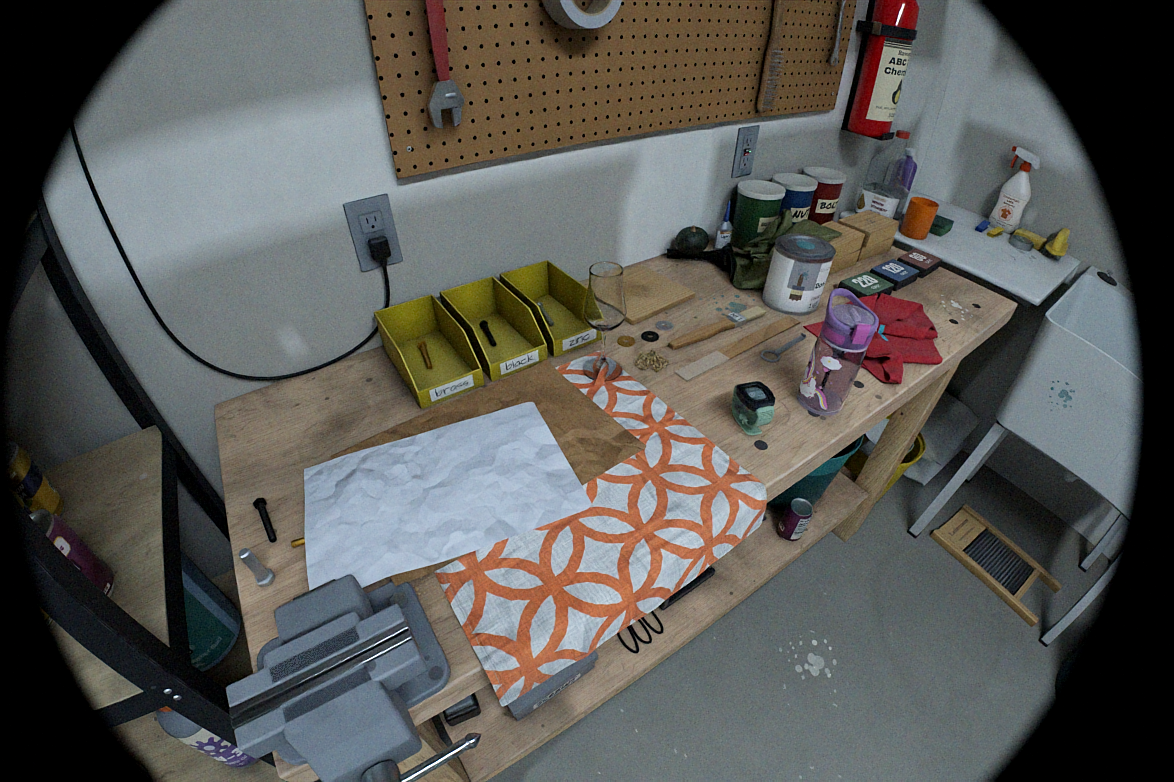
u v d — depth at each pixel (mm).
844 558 1522
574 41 737
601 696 1022
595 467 650
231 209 631
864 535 1583
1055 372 1017
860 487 1431
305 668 345
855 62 1135
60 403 617
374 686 337
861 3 1031
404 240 797
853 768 1073
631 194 999
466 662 468
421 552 554
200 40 501
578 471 646
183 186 581
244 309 714
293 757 386
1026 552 1489
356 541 558
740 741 1143
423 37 624
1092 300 1206
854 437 737
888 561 1505
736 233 1147
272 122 601
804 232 1047
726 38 878
